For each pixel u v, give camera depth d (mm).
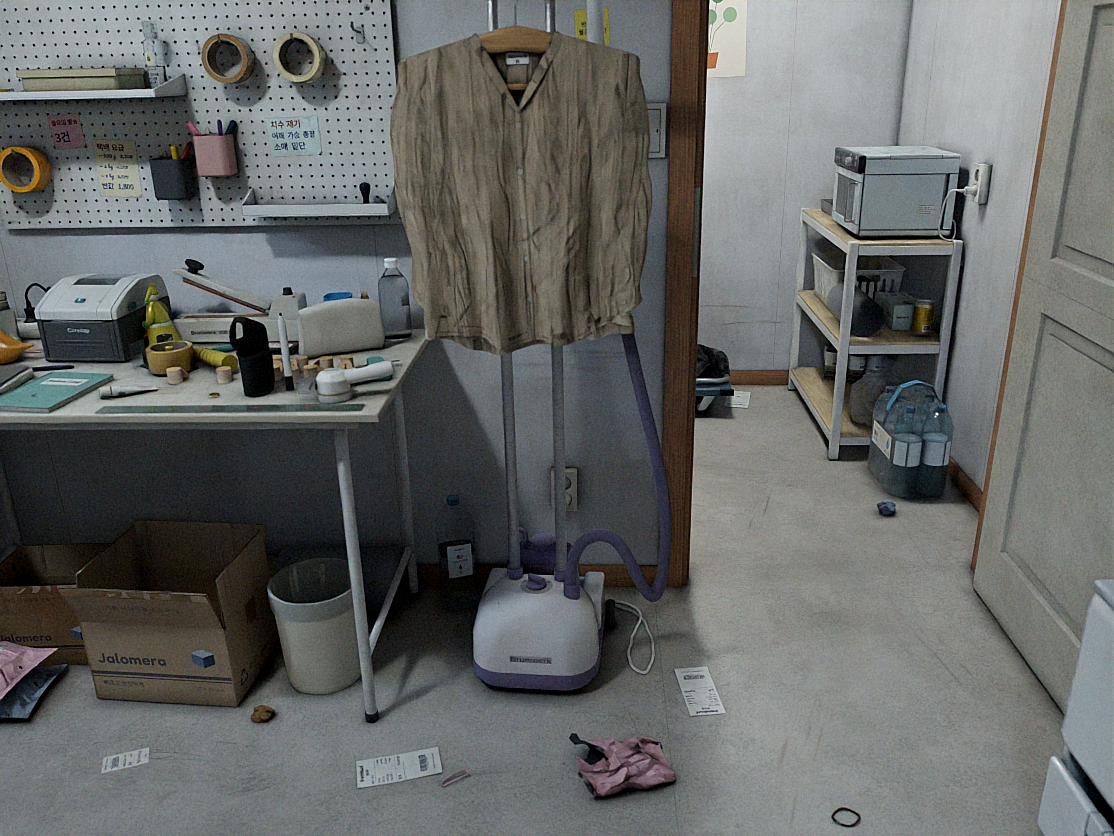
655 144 2119
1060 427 2022
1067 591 1993
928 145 3383
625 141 1725
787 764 1888
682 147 2118
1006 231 2734
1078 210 1942
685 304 2250
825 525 2860
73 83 1962
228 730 2015
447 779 1865
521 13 2040
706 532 2831
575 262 1819
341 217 2196
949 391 3187
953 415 3151
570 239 1800
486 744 1960
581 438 2398
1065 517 2001
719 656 2237
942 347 3156
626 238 1789
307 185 2172
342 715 2056
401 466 2356
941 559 2652
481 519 2494
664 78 2077
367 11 2031
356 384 1891
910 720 2007
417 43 2070
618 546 2034
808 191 3820
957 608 2414
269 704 2096
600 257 1812
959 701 2064
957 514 2913
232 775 1885
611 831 1731
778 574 2591
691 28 2028
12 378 1900
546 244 1819
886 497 3036
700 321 4035
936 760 1891
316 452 2441
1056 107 2028
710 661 2219
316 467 2457
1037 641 2124
